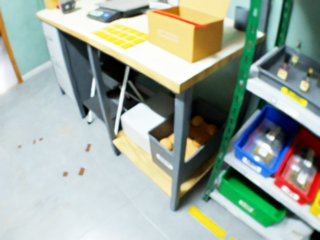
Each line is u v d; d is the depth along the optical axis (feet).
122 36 2.458
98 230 3.523
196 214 3.737
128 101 6.207
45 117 5.851
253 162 2.525
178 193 3.289
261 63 1.949
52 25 4.024
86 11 3.682
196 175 3.759
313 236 2.753
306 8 1.942
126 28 2.666
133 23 2.832
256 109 3.432
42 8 5.614
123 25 2.775
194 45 1.804
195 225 3.572
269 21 2.552
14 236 3.153
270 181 2.456
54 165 4.613
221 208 3.782
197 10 2.083
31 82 7.396
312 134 2.665
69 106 6.164
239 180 3.773
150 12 2.006
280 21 2.332
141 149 4.239
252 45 1.711
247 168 2.647
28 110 6.136
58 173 4.454
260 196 3.463
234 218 3.589
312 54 2.236
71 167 4.587
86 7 3.974
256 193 3.522
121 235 3.466
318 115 1.537
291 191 2.156
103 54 5.153
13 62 6.740
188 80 1.781
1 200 3.753
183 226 3.576
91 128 5.474
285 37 2.479
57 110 6.057
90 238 3.387
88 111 5.961
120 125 5.523
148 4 3.045
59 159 4.746
